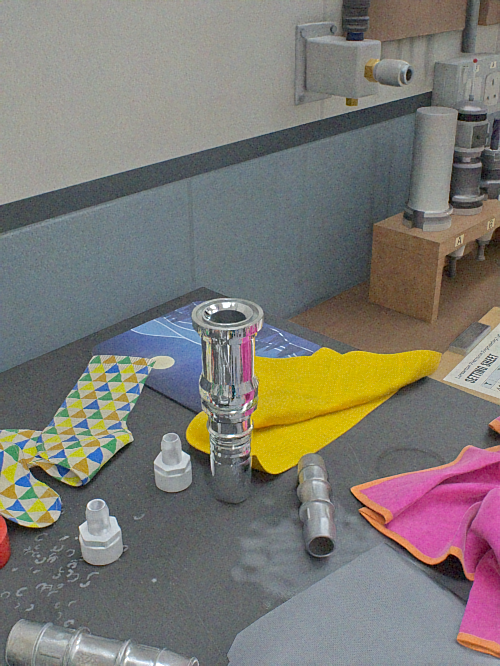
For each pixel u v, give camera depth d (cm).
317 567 48.1
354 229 107.6
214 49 78.4
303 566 48.2
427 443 59.8
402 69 81.4
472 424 62.0
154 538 50.8
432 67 109.5
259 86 84.9
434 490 52.4
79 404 64.9
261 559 48.8
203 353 48.8
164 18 72.6
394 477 55.5
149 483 55.9
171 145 78.3
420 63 107.0
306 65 88.3
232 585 47.0
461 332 97.6
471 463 53.8
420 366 66.4
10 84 63.3
